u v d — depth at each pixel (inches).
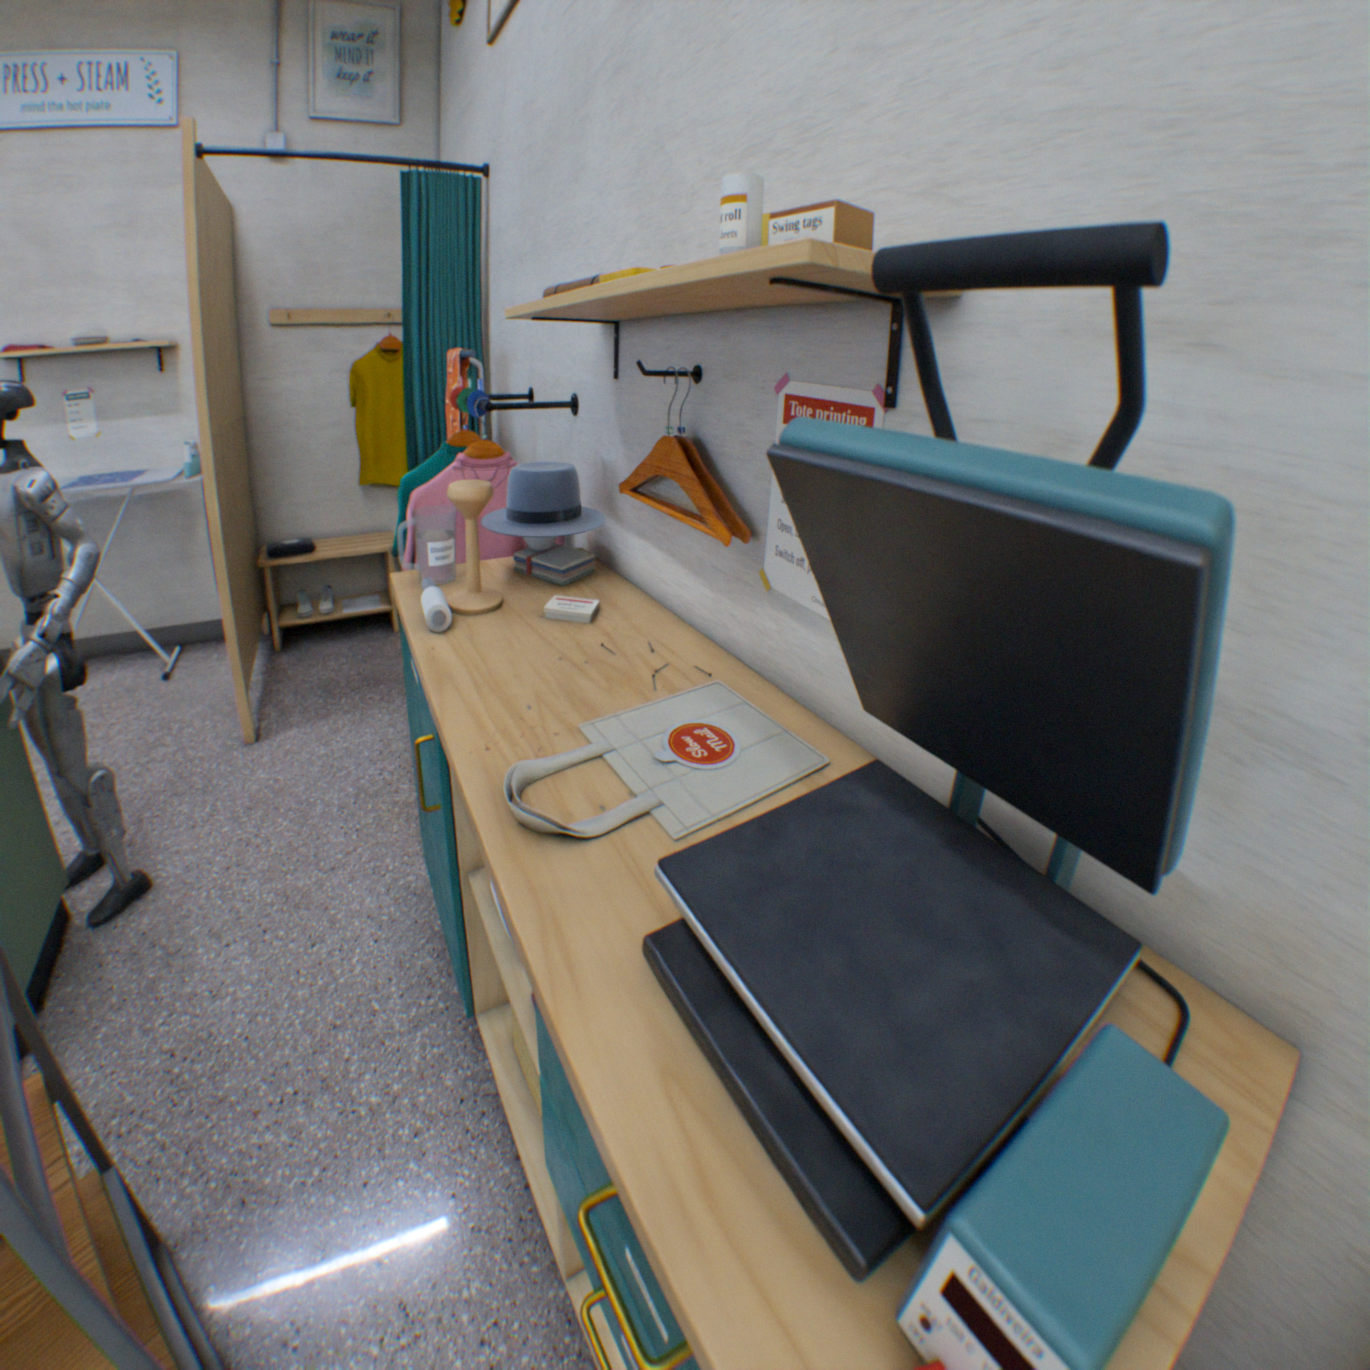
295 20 103.55
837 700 34.00
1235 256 15.01
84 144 90.89
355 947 57.00
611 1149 14.21
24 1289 15.35
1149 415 18.25
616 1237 16.70
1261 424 14.96
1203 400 16.54
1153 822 12.21
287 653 117.72
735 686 38.78
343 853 69.21
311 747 88.92
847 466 15.43
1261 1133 11.43
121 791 74.14
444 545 54.09
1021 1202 8.62
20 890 44.49
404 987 53.35
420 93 118.38
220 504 85.42
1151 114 16.56
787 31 31.80
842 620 20.55
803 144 32.04
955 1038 13.27
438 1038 48.83
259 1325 27.08
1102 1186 8.49
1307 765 13.98
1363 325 11.97
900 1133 11.29
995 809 24.99
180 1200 32.85
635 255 50.69
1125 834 13.41
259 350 115.08
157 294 103.48
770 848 20.22
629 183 50.42
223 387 93.85
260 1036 46.51
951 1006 14.13
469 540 49.16
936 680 17.52
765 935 16.81
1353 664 12.82
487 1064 46.97
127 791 74.35
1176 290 16.88
